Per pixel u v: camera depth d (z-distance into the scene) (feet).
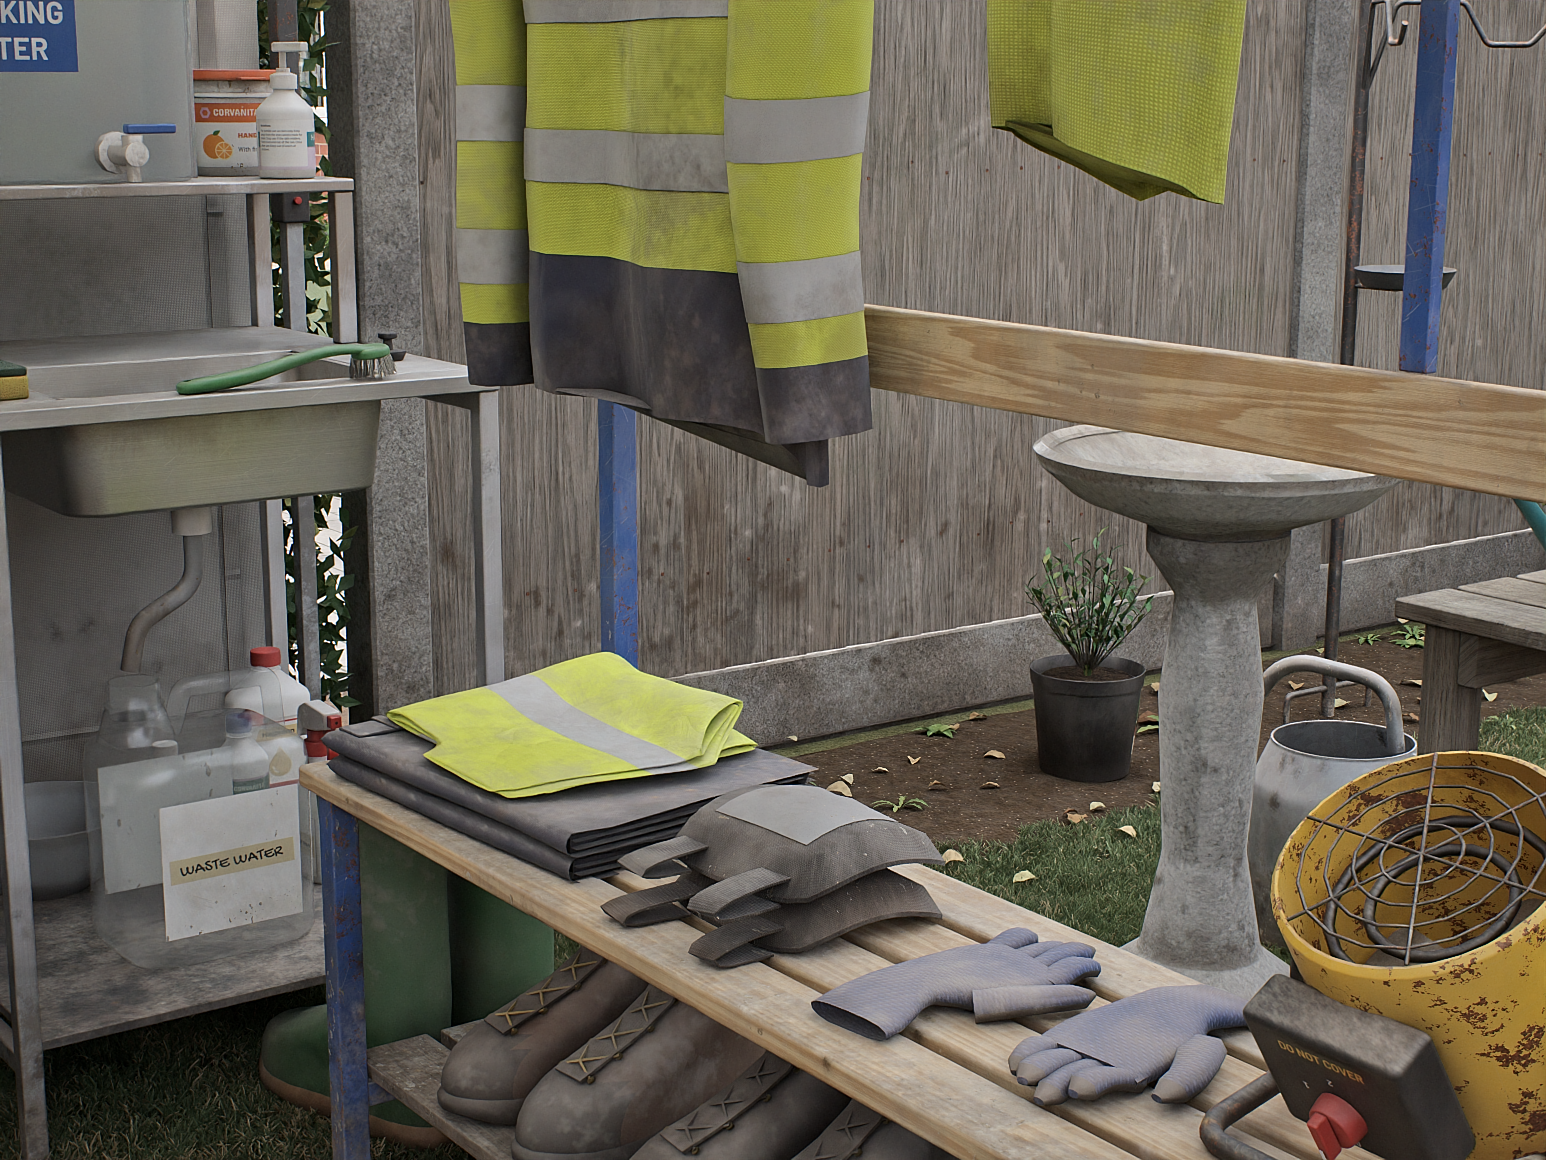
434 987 8.071
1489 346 16.268
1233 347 14.784
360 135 10.941
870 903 6.072
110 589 10.156
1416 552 16.234
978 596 13.860
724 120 6.134
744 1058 7.367
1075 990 5.613
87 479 7.932
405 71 11.019
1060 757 12.521
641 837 6.683
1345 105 14.857
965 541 13.734
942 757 12.926
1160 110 5.189
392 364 8.339
